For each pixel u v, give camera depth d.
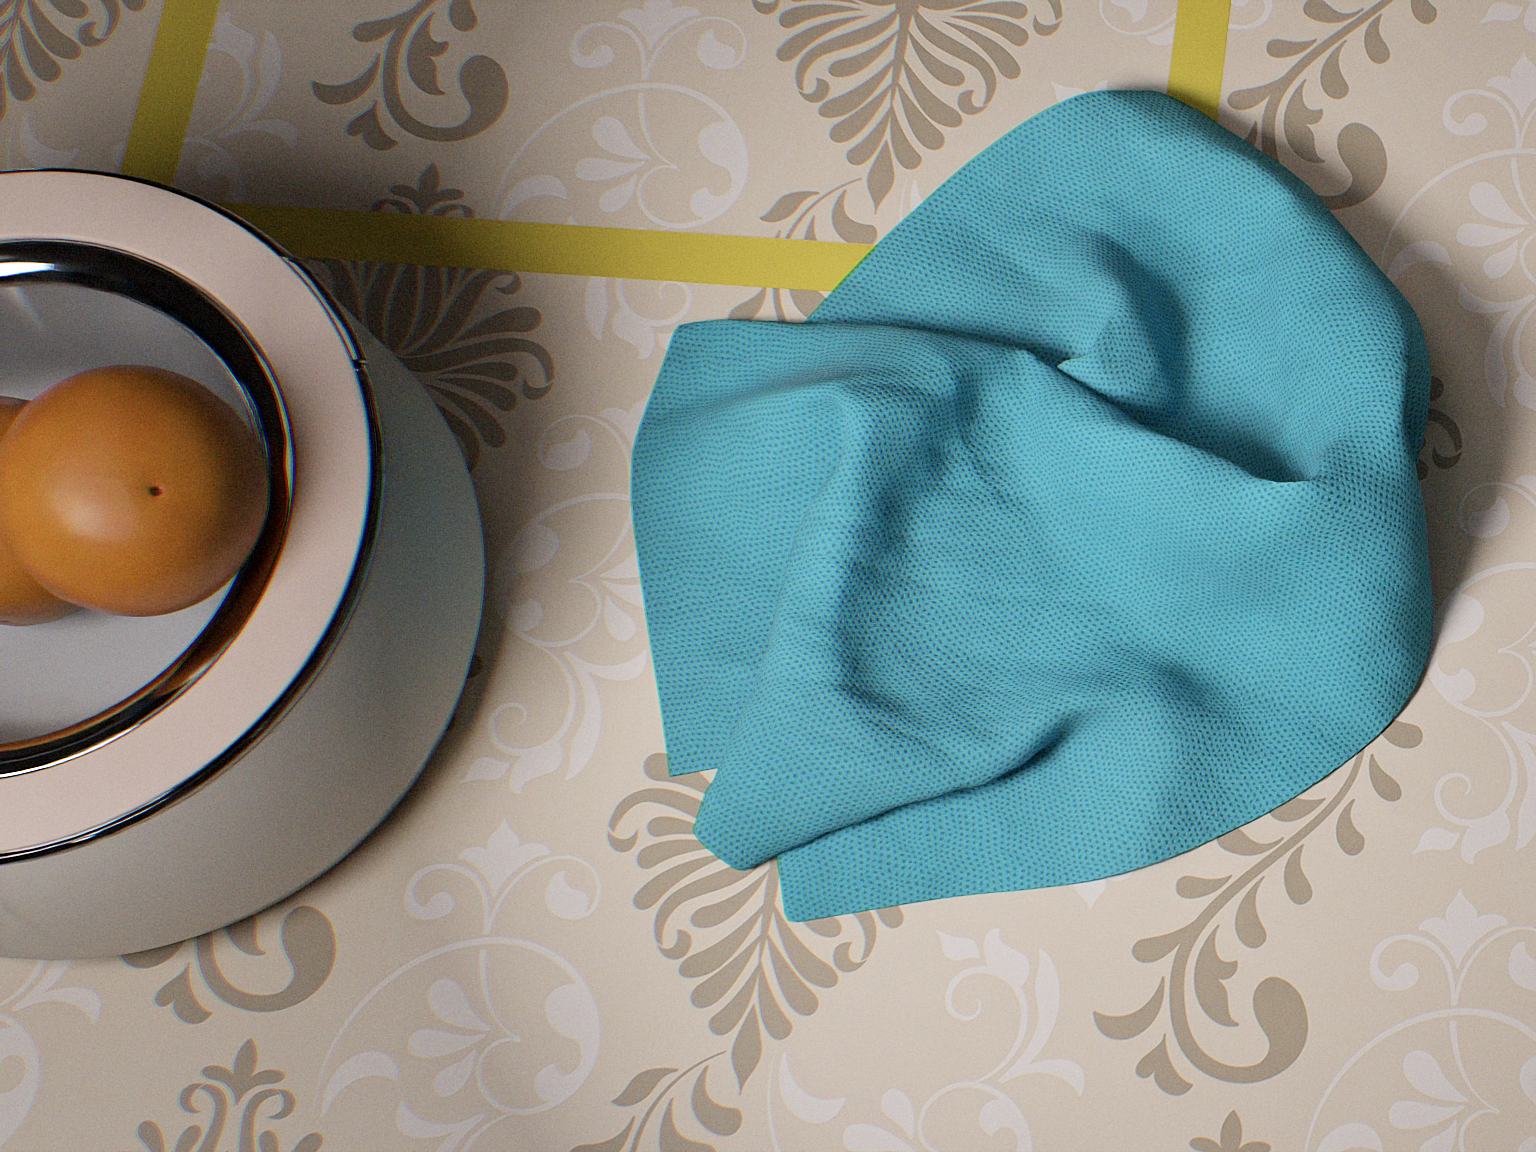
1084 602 1.022
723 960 0.979
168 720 0.886
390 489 0.923
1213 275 1.061
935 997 0.978
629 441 1.037
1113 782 0.997
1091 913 0.989
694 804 0.996
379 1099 0.960
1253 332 1.047
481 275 1.055
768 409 1.010
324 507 0.910
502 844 0.989
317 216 1.060
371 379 0.929
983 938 0.985
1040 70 1.090
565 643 1.012
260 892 0.949
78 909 0.913
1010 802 0.999
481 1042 0.967
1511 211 1.079
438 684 0.967
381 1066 0.964
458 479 0.990
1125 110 1.066
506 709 1.004
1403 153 1.085
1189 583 1.012
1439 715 1.016
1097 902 0.990
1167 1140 0.965
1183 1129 0.967
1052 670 1.011
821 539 0.991
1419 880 0.997
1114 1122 0.967
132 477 0.854
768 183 1.071
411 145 1.071
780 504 1.018
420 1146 0.956
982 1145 0.963
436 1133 0.957
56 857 0.879
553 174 1.069
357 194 1.064
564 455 1.034
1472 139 1.087
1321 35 1.099
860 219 1.068
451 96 1.078
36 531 0.853
